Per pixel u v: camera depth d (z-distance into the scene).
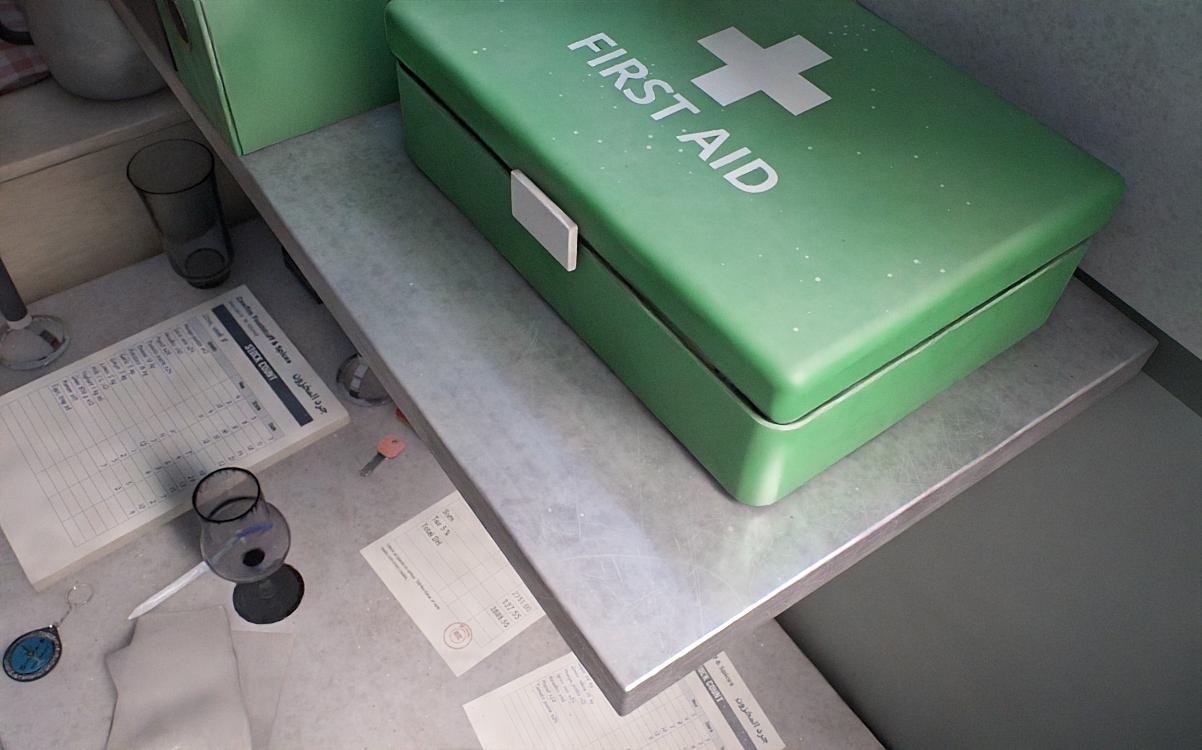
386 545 0.920
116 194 1.085
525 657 0.861
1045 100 0.457
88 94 1.058
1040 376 0.444
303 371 1.020
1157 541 0.512
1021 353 0.452
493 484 0.397
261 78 0.485
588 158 0.390
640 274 0.371
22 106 1.054
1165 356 0.462
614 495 0.397
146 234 1.139
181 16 0.470
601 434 0.414
